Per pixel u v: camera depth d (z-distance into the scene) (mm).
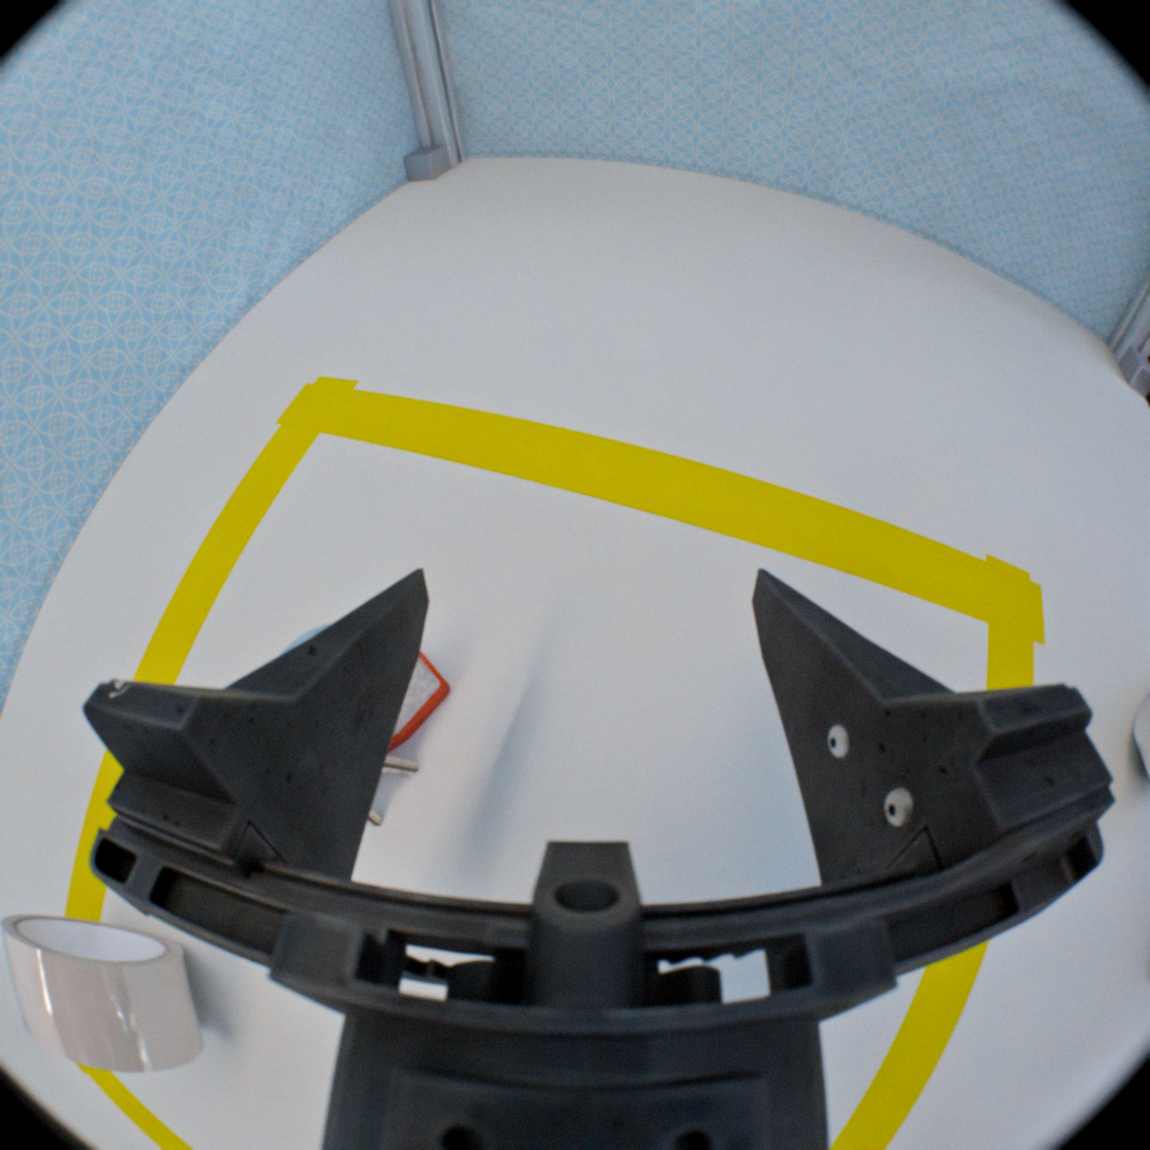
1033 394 261
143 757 56
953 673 183
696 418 255
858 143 318
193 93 181
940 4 125
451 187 440
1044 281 313
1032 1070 70
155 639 219
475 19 307
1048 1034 80
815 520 222
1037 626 185
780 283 314
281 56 223
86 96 102
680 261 330
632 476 240
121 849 57
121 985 85
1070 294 300
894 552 212
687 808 173
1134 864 110
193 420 298
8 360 161
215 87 194
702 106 354
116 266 216
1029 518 214
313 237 390
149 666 212
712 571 215
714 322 292
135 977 92
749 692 190
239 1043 123
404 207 425
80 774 183
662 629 205
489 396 272
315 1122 105
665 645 202
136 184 192
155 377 295
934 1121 77
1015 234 295
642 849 167
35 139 89
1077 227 232
